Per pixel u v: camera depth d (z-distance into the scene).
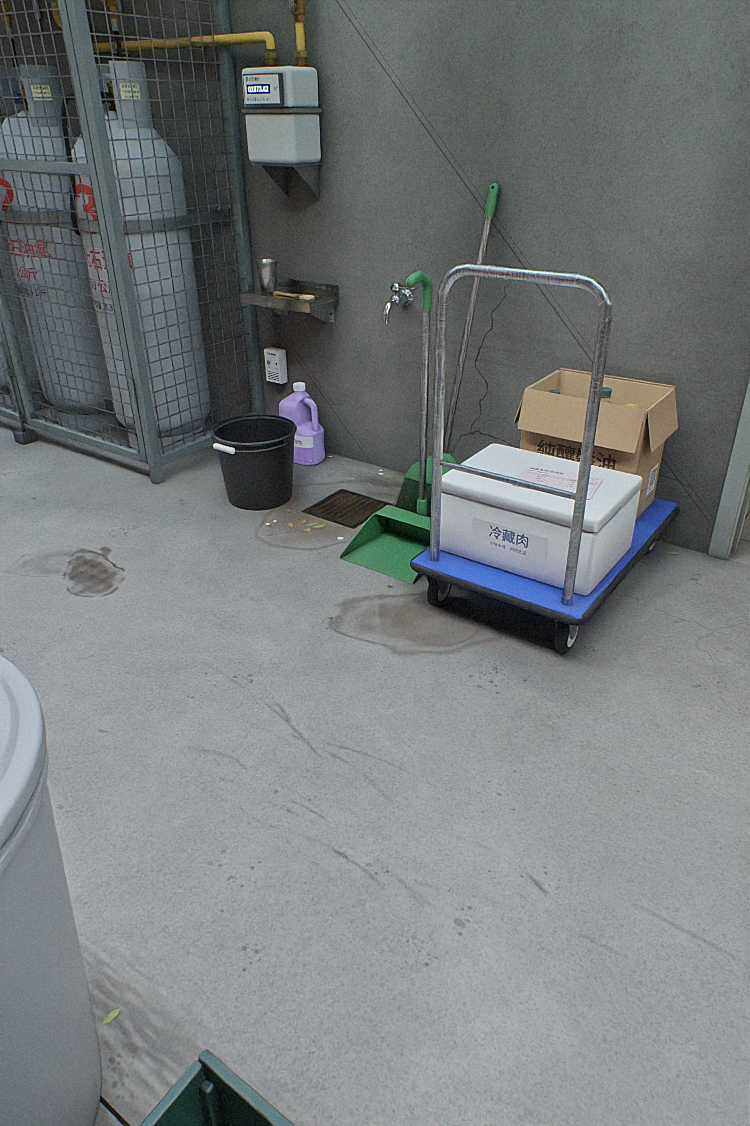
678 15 1.828
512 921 1.273
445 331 1.699
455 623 2.010
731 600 2.089
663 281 2.072
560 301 2.254
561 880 1.339
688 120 1.897
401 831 1.432
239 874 1.357
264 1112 0.714
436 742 1.631
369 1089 1.063
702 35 1.816
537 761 1.581
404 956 1.223
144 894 1.326
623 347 2.203
